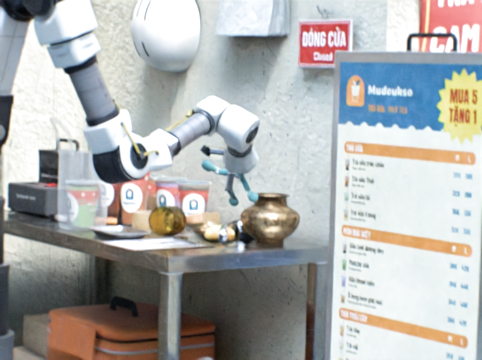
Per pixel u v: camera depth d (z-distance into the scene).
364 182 3.083
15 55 2.992
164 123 4.200
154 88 4.240
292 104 3.701
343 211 3.143
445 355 2.891
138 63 4.310
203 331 3.772
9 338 3.040
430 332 2.926
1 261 3.038
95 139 2.962
